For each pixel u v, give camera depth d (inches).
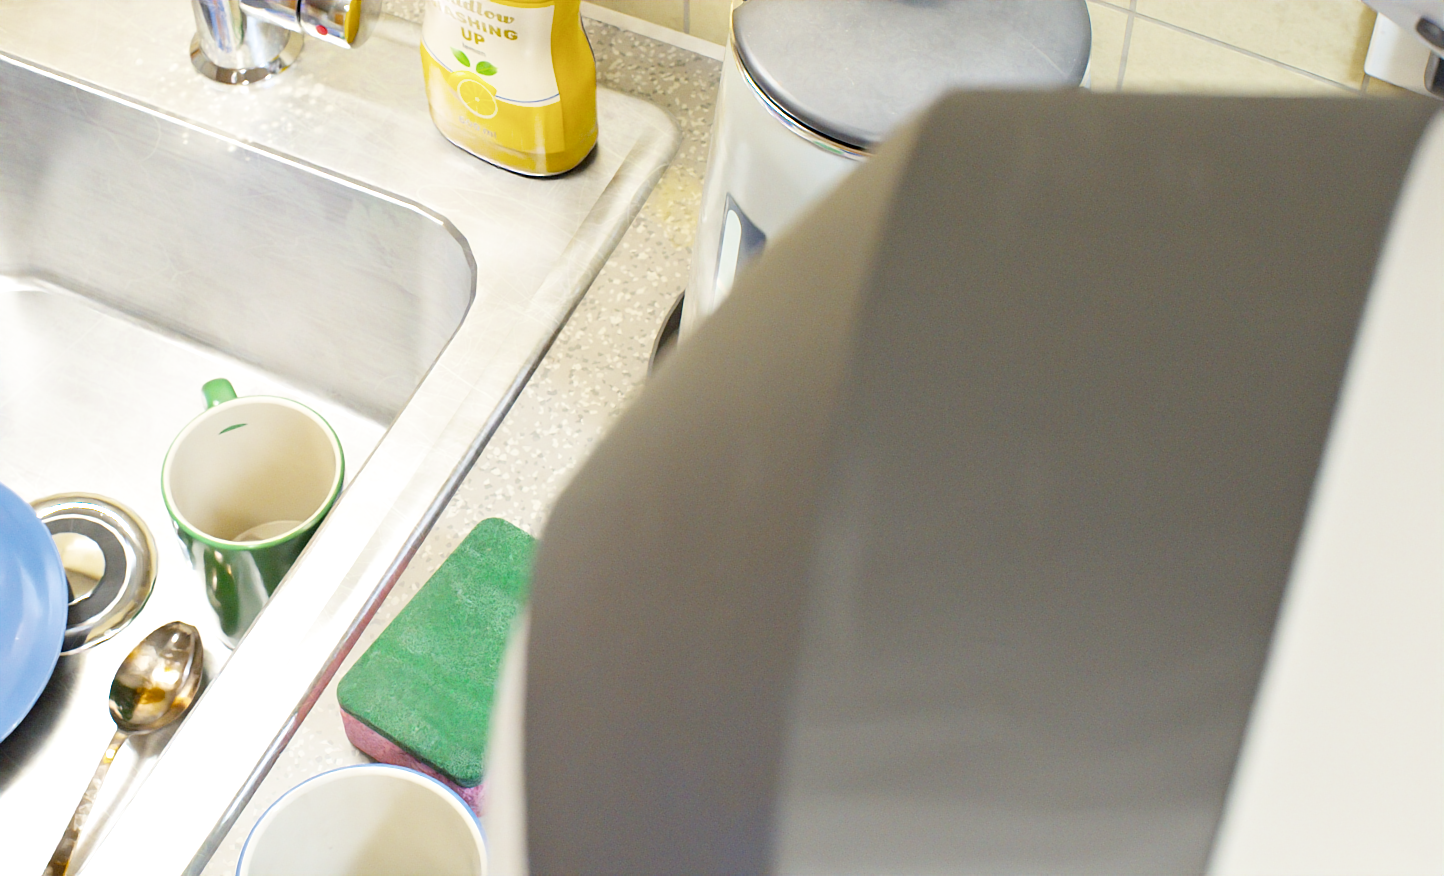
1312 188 4.12
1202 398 3.76
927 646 3.66
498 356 36.26
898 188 4.39
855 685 3.67
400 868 29.63
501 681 31.20
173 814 31.78
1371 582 3.51
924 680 3.64
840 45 27.64
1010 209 4.25
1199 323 3.88
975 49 27.32
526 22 35.81
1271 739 3.45
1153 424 3.76
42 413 44.40
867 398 3.96
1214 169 4.25
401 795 28.04
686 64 40.03
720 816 3.76
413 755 30.86
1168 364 3.83
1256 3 32.52
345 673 31.63
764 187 28.62
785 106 27.48
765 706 3.75
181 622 40.35
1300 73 32.95
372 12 39.00
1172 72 34.47
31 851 38.31
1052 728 3.53
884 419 3.92
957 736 3.58
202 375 44.52
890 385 3.97
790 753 3.66
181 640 40.36
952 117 4.68
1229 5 32.85
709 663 3.93
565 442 35.19
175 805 31.87
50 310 46.06
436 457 35.13
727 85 29.02
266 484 40.92
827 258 4.40
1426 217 4.05
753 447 4.14
